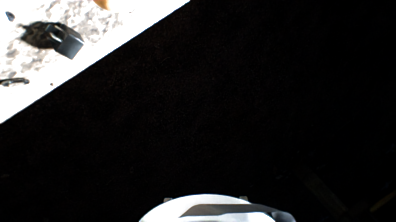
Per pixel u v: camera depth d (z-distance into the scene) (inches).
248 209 6.26
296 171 104.39
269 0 66.27
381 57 93.81
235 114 79.95
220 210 5.67
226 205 6.20
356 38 84.59
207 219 5.31
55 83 20.52
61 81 20.62
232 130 82.75
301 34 75.34
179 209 6.80
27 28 18.15
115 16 19.87
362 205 91.74
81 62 20.52
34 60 19.19
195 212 5.58
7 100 19.79
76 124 62.11
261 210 6.43
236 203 7.02
